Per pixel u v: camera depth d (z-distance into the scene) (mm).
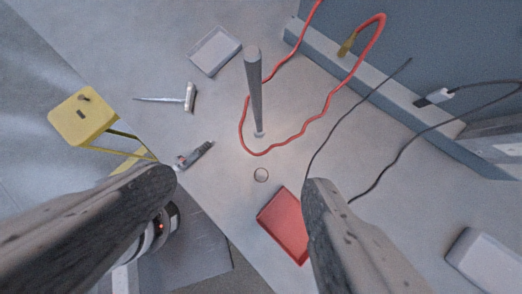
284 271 237
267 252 244
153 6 366
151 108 309
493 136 200
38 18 370
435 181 254
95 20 364
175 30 348
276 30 334
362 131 277
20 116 1356
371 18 204
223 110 300
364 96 288
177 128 297
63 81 1415
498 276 224
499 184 250
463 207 245
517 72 178
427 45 205
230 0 359
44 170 1244
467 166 257
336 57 279
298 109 293
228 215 258
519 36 162
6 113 1367
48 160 1260
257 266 241
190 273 367
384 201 251
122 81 326
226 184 269
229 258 369
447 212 244
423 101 238
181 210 398
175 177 73
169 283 365
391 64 249
